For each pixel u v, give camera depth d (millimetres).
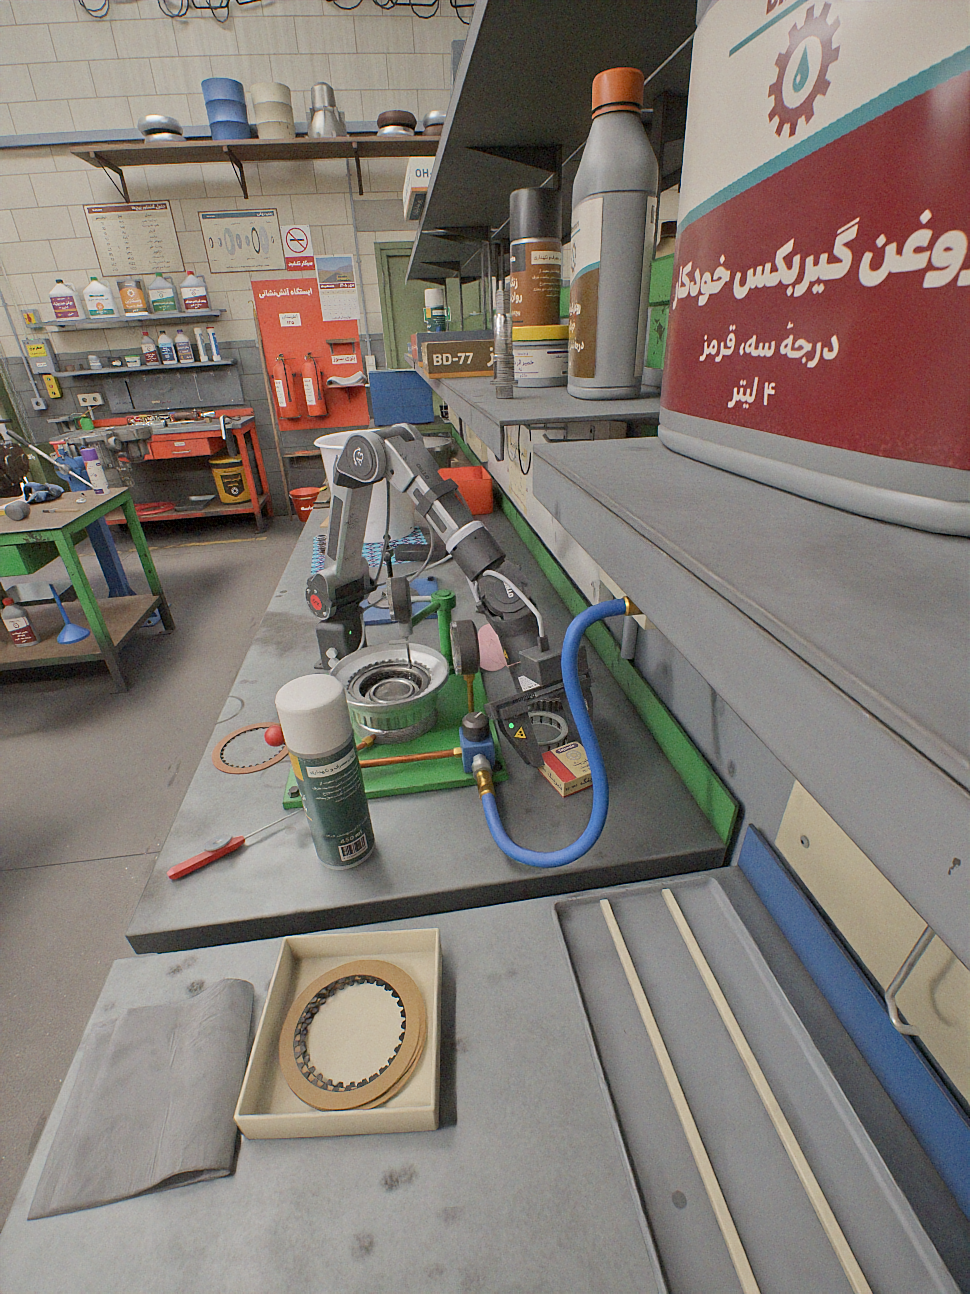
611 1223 343
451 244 1811
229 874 595
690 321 232
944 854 78
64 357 4290
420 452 721
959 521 146
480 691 865
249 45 3581
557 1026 450
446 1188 362
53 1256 333
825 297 164
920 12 123
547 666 628
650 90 693
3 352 4207
